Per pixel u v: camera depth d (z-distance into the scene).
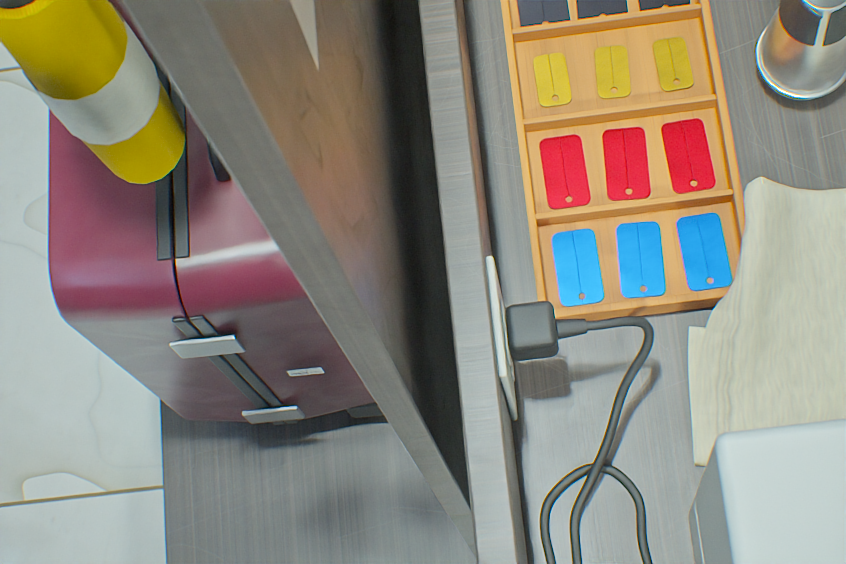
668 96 0.976
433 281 1.034
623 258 0.944
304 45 0.540
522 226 0.965
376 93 0.791
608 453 0.913
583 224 0.955
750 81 0.979
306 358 1.439
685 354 0.926
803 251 0.928
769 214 0.913
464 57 0.901
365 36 0.770
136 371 1.451
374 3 0.846
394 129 0.874
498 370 0.809
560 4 1.004
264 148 0.453
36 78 0.647
